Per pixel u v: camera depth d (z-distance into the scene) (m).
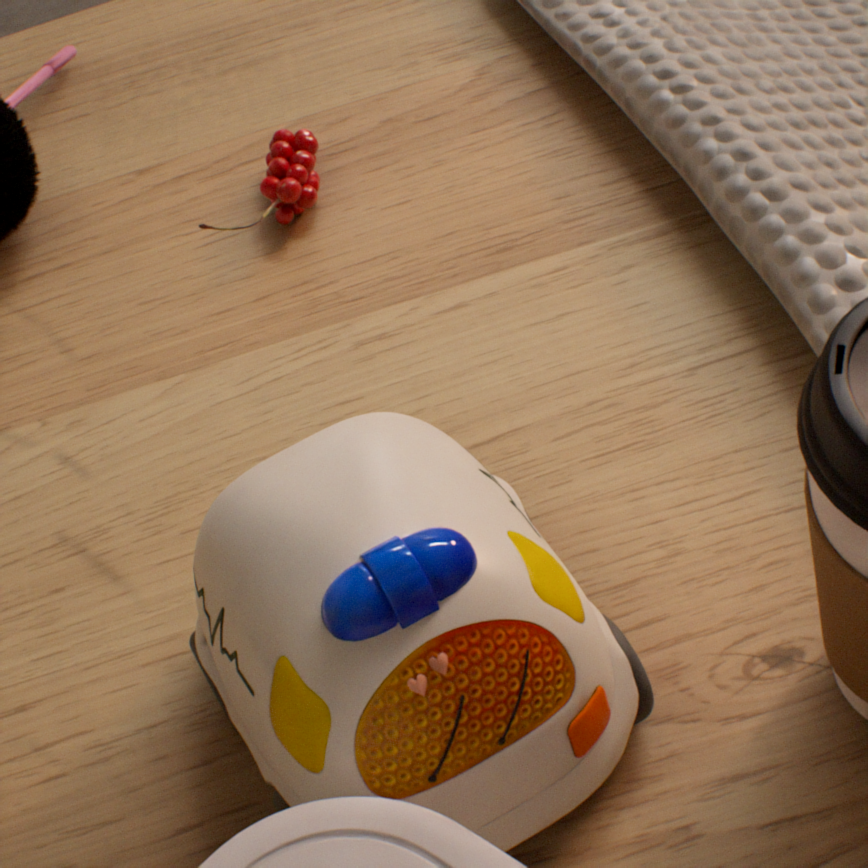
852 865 0.332
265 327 0.476
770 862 0.336
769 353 0.435
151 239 0.513
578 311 0.458
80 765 0.383
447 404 0.442
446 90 0.539
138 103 0.567
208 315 0.484
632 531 0.403
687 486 0.409
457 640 0.313
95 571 0.424
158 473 0.444
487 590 0.316
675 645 0.378
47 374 0.479
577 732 0.329
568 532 0.406
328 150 0.528
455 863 0.277
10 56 0.606
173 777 0.377
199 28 0.594
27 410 0.470
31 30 0.617
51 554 0.431
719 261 0.462
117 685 0.398
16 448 0.460
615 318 0.453
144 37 0.597
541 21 0.533
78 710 0.394
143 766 0.380
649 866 0.341
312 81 0.557
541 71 0.538
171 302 0.491
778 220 0.430
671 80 0.479
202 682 0.394
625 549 0.399
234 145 0.539
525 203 0.493
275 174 0.499
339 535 0.323
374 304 0.474
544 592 0.325
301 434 0.444
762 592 0.383
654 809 0.350
